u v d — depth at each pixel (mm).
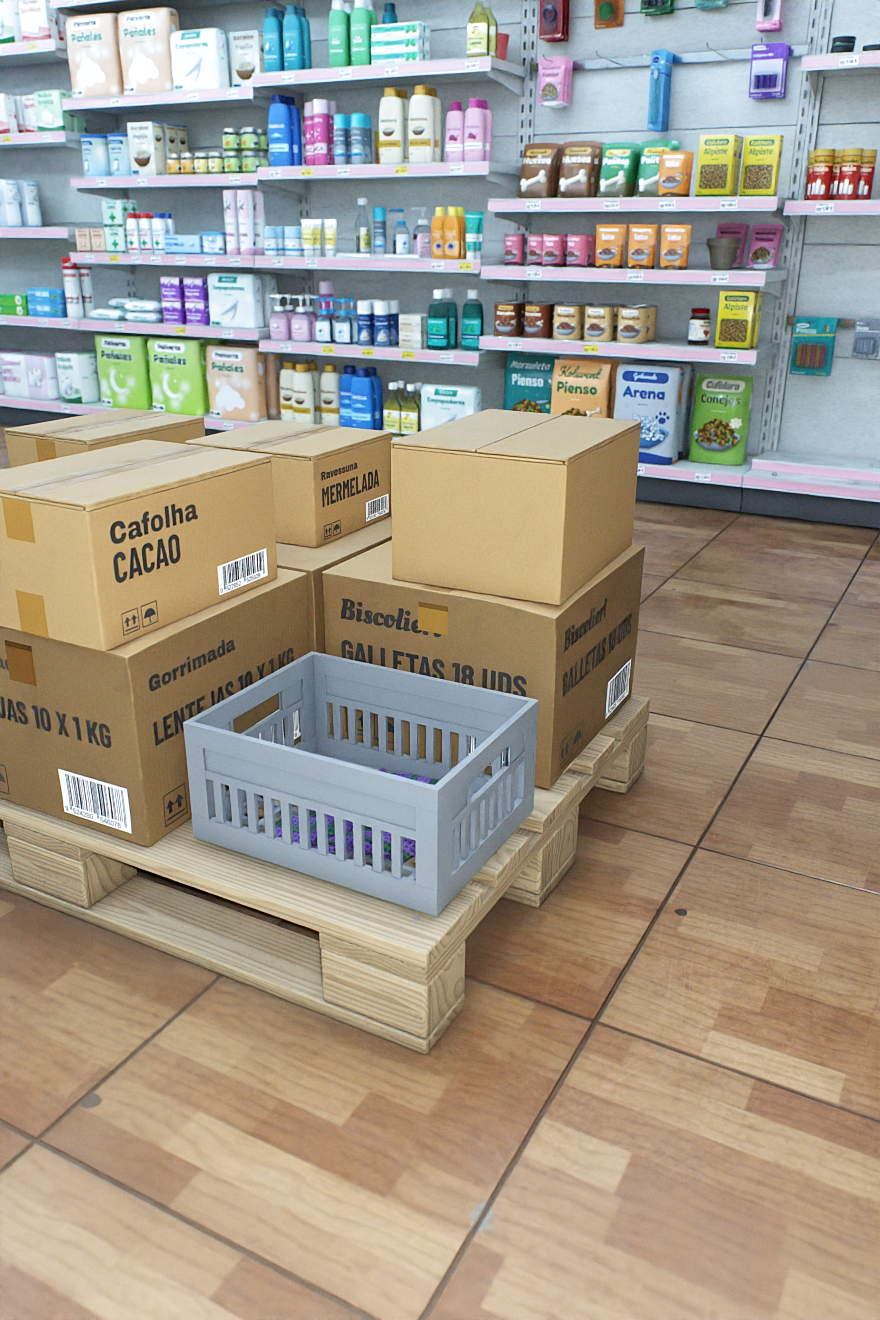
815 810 1751
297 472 1656
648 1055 1224
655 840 1661
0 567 1307
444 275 4211
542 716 1477
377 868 1242
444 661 1522
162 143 4353
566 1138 1110
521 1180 1060
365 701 1520
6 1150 1091
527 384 3949
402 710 1493
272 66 3962
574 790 1531
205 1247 988
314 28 4131
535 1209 1029
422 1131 1117
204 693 1404
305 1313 928
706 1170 1073
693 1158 1087
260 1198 1038
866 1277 964
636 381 3642
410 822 1197
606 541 1582
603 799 1780
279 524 1705
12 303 4900
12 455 1916
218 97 4084
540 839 1437
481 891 1279
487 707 1420
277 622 1526
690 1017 1284
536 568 1431
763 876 1569
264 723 1458
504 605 1447
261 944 1374
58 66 4756
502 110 3893
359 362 4522
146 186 4371
